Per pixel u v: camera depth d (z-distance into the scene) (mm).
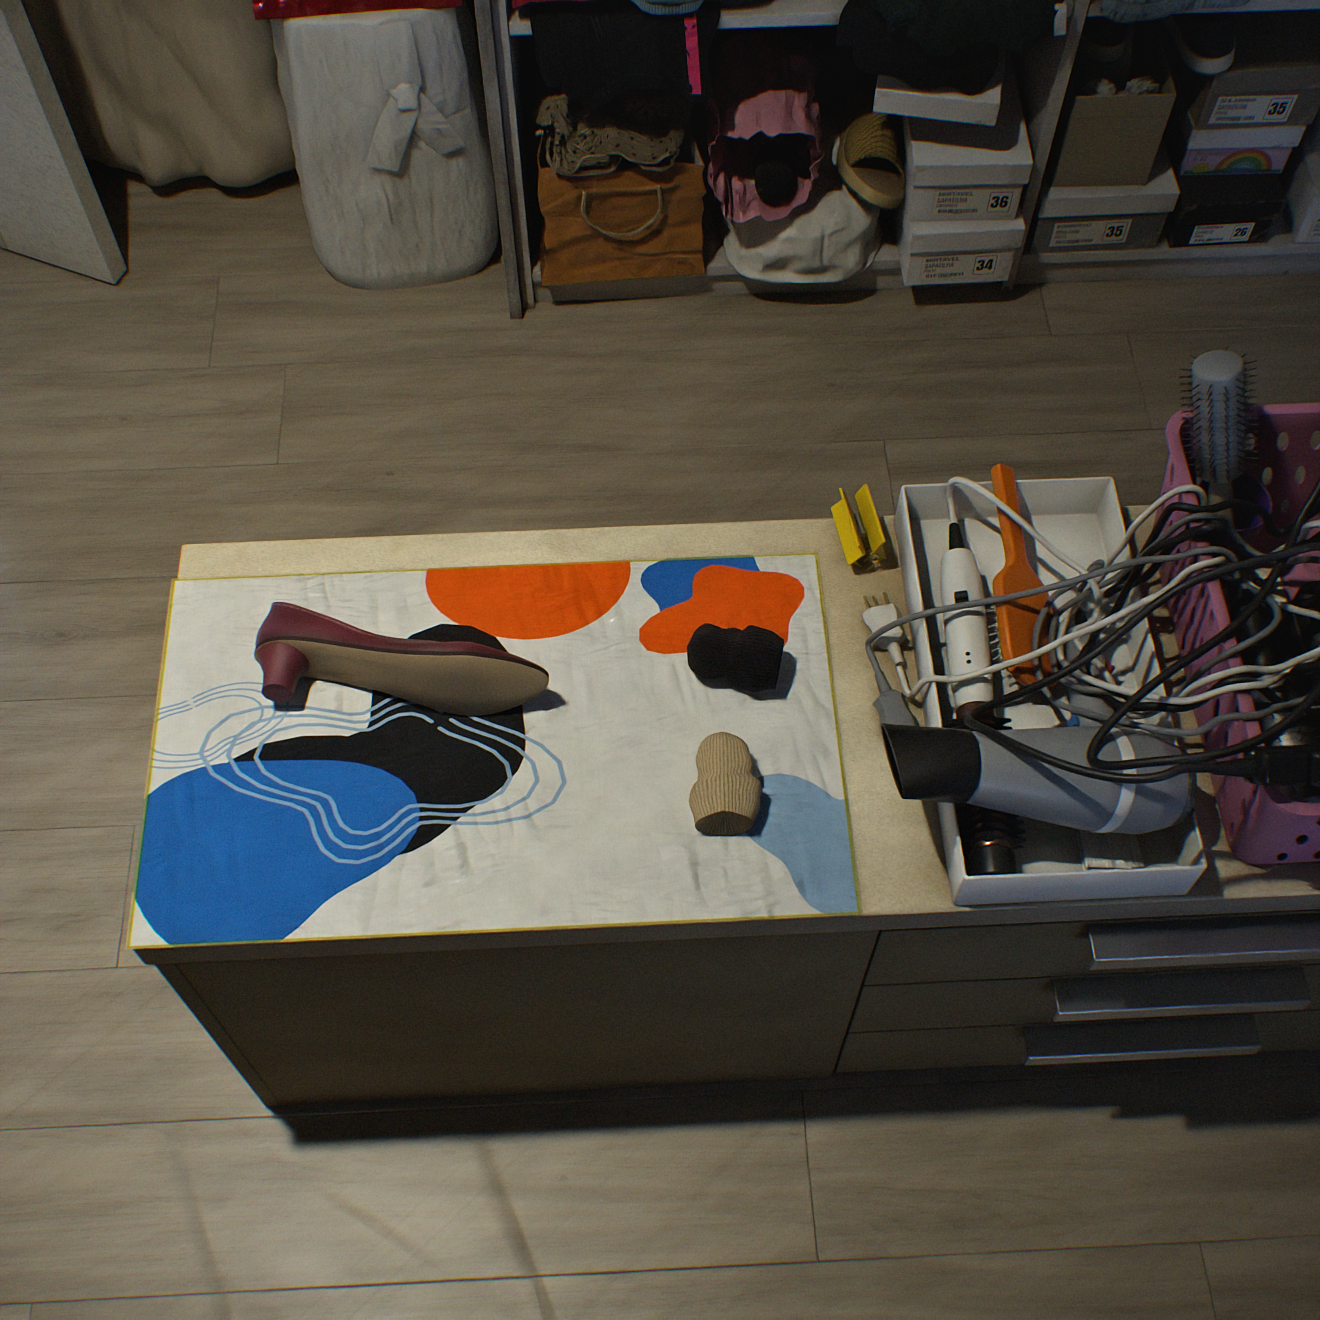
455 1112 1750
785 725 1425
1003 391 2270
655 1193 1706
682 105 2157
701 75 1978
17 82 2061
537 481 2189
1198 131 2197
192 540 2138
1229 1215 1694
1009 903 1340
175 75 2256
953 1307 1648
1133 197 2222
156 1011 1808
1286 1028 1692
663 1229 1687
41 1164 1721
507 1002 1496
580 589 1499
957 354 2305
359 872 1353
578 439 2226
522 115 2224
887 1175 1715
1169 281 2378
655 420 2243
